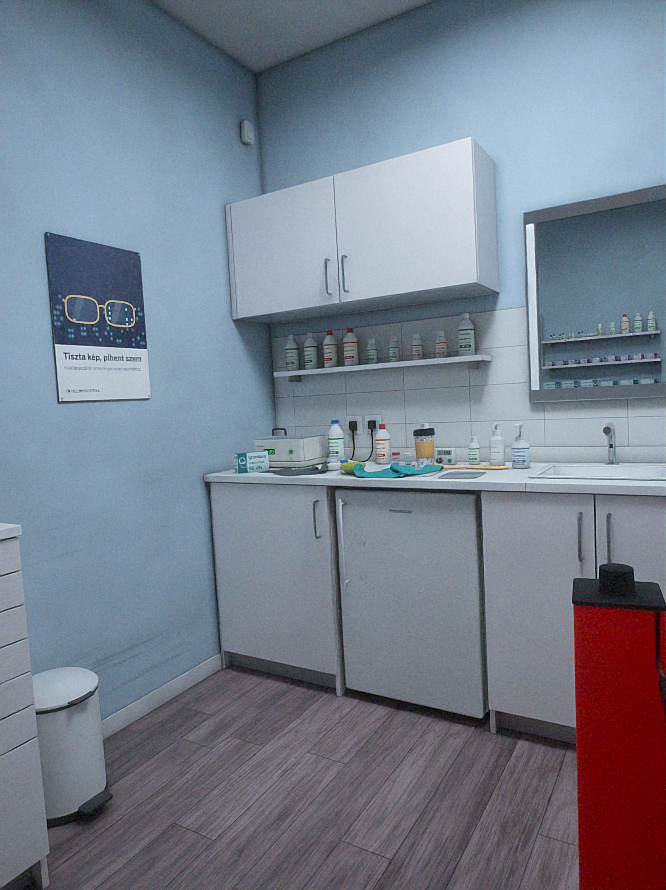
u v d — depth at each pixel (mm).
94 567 2136
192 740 2120
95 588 2139
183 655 2503
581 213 2224
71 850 1611
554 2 2236
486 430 2512
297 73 2832
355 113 2696
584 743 489
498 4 2340
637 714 471
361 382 2797
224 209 2751
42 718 1684
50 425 1995
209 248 2663
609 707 479
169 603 2440
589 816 492
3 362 1860
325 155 2794
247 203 2681
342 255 2422
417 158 2257
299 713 2267
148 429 2356
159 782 1889
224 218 2751
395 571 2198
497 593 1991
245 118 2887
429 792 1772
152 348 2377
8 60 1879
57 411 2018
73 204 2077
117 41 2241
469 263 2191
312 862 1525
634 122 2138
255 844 1599
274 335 3034
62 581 2027
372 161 2675
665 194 2081
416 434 2366
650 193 2104
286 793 1804
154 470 2380
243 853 1569
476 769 1868
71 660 2052
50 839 1657
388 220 2340
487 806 1697
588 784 491
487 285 2292
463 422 2561
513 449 2240
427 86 2515
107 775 1940
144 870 1527
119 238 2244
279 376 2880
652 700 466
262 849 1580
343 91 2717
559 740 1996
